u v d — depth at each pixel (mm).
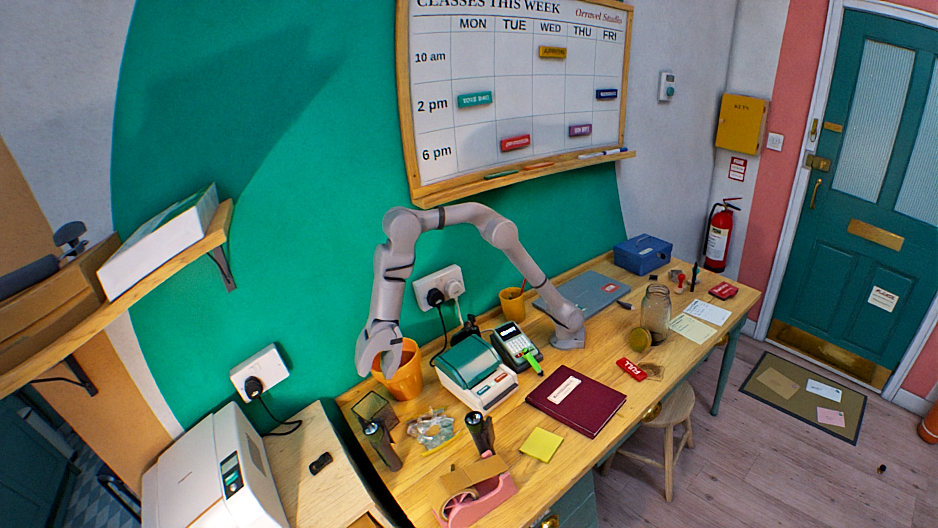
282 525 422
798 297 2206
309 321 673
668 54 1350
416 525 610
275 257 548
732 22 1592
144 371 258
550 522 783
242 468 386
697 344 1190
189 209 216
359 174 660
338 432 823
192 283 365
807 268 2087
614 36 1074
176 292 328
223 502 318
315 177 569
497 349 1030
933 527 1414
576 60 1010
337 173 612
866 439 1857
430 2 569
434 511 633
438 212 642
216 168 344
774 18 1498
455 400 891
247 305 512
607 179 1415
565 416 882
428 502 657
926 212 1580
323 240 644
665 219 1906
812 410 1999
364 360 603
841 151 1691
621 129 1320
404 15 536
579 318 1053
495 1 697
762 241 2164
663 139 1596
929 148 1433
